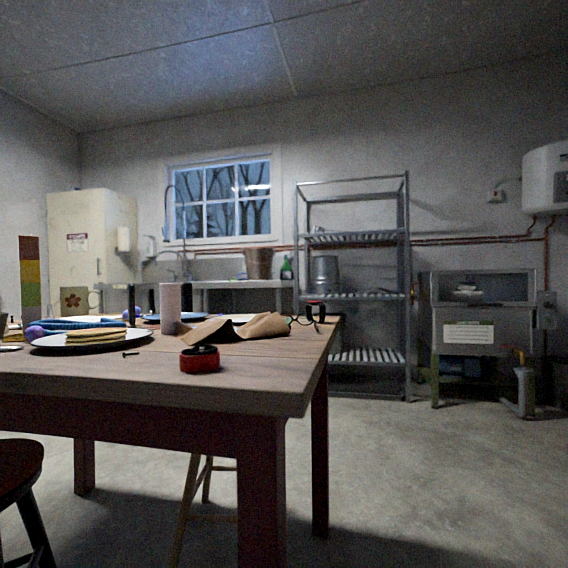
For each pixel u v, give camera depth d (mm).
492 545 1020
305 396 358
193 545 1030
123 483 1356
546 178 2119
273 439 388
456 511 1159
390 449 1586
